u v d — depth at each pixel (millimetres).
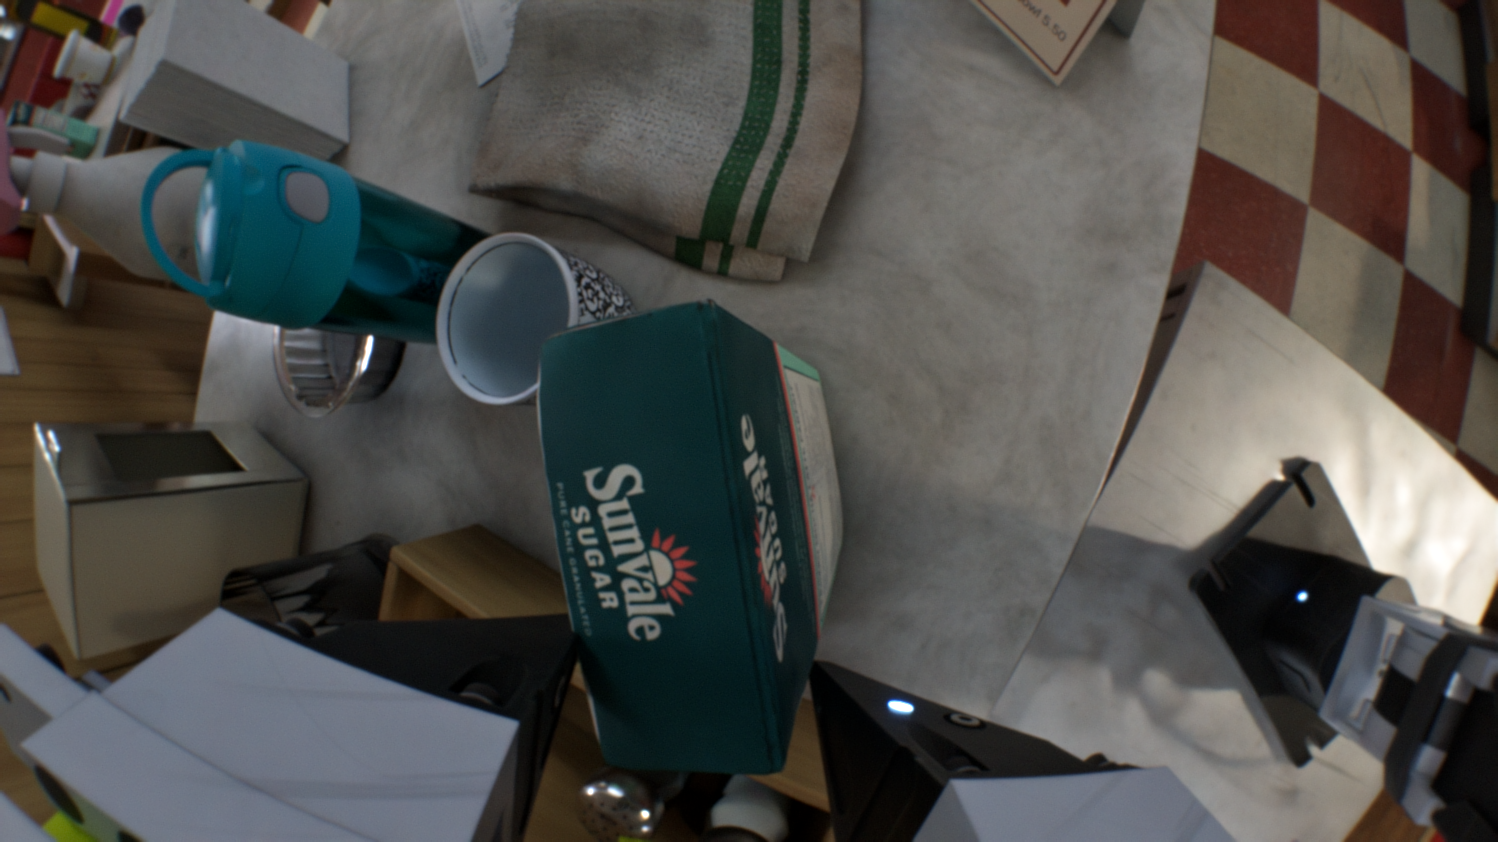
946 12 254
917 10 257
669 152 256
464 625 85
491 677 71
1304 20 763
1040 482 240
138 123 223
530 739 67
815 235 250
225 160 133
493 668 73
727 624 93
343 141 348
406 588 252
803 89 248
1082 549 310
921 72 257
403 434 327
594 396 100
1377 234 735
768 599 100
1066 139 239
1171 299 327
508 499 306
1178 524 295
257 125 290
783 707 98
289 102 297
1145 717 292
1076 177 238
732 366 103
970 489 248
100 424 240
